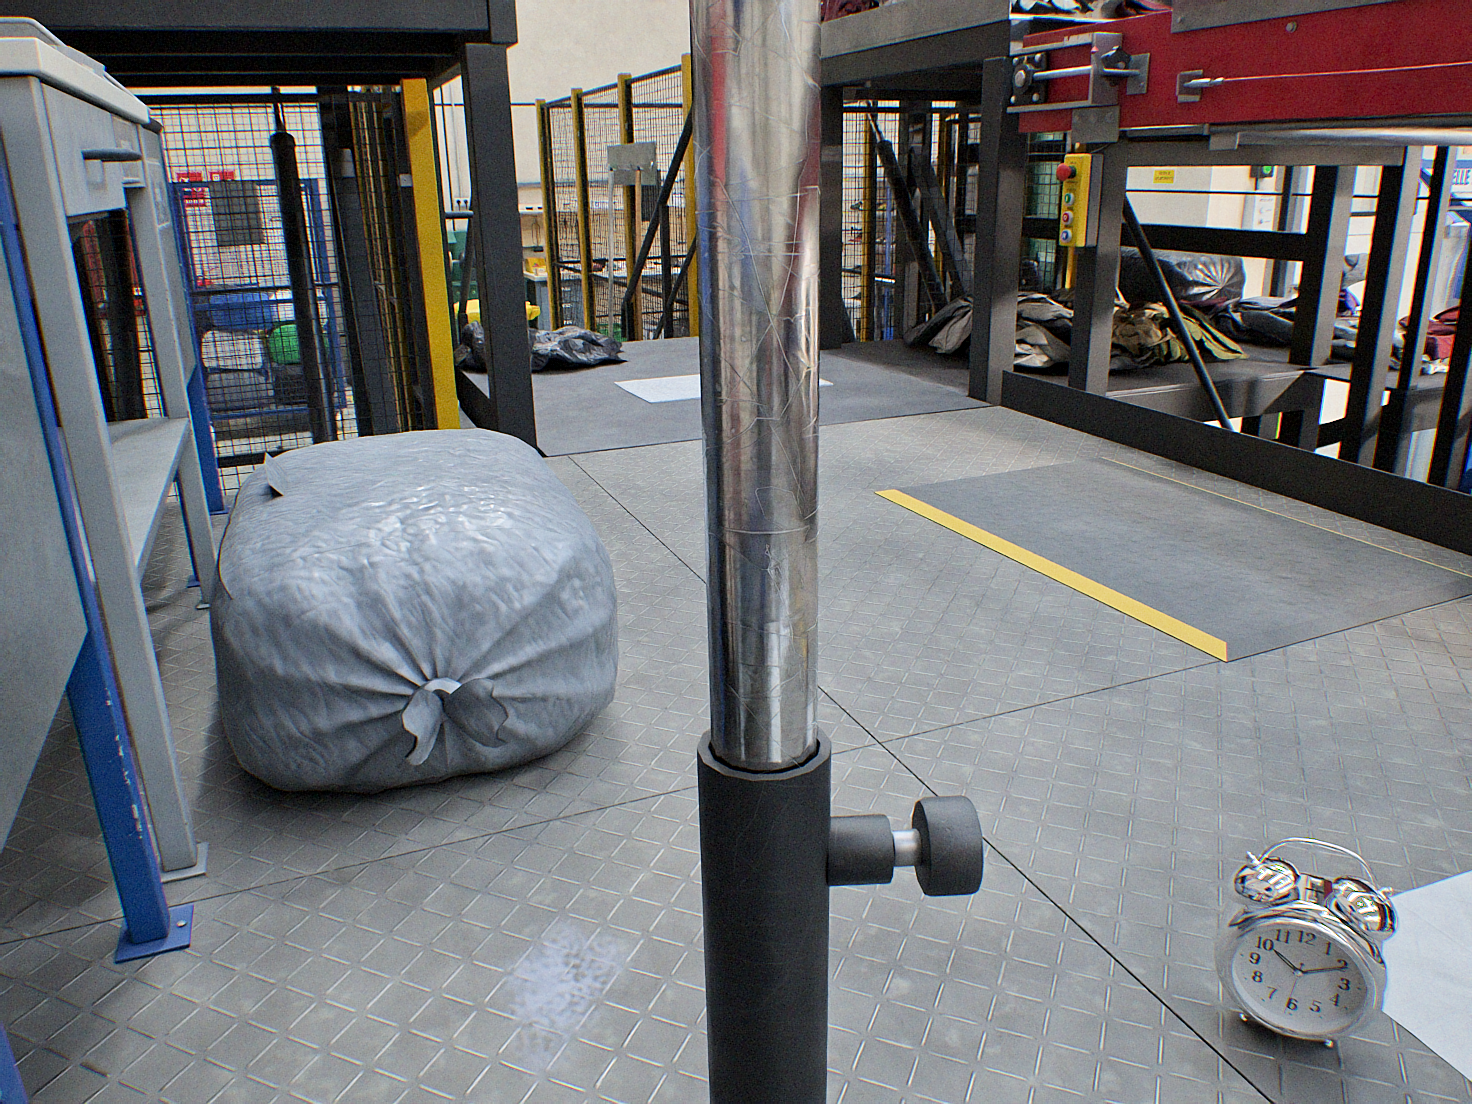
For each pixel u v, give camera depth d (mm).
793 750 320
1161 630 1524
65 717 1335
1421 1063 778
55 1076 790
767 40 255
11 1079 501
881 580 1736
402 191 2845
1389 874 991
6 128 804
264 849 1066
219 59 2900
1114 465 2324
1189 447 2351
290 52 2550
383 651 1050
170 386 1570
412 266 2913
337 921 960
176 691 1401
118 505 916
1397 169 2868
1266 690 1347
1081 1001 851
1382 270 2955
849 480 2292
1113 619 1569
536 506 1185
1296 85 1977
